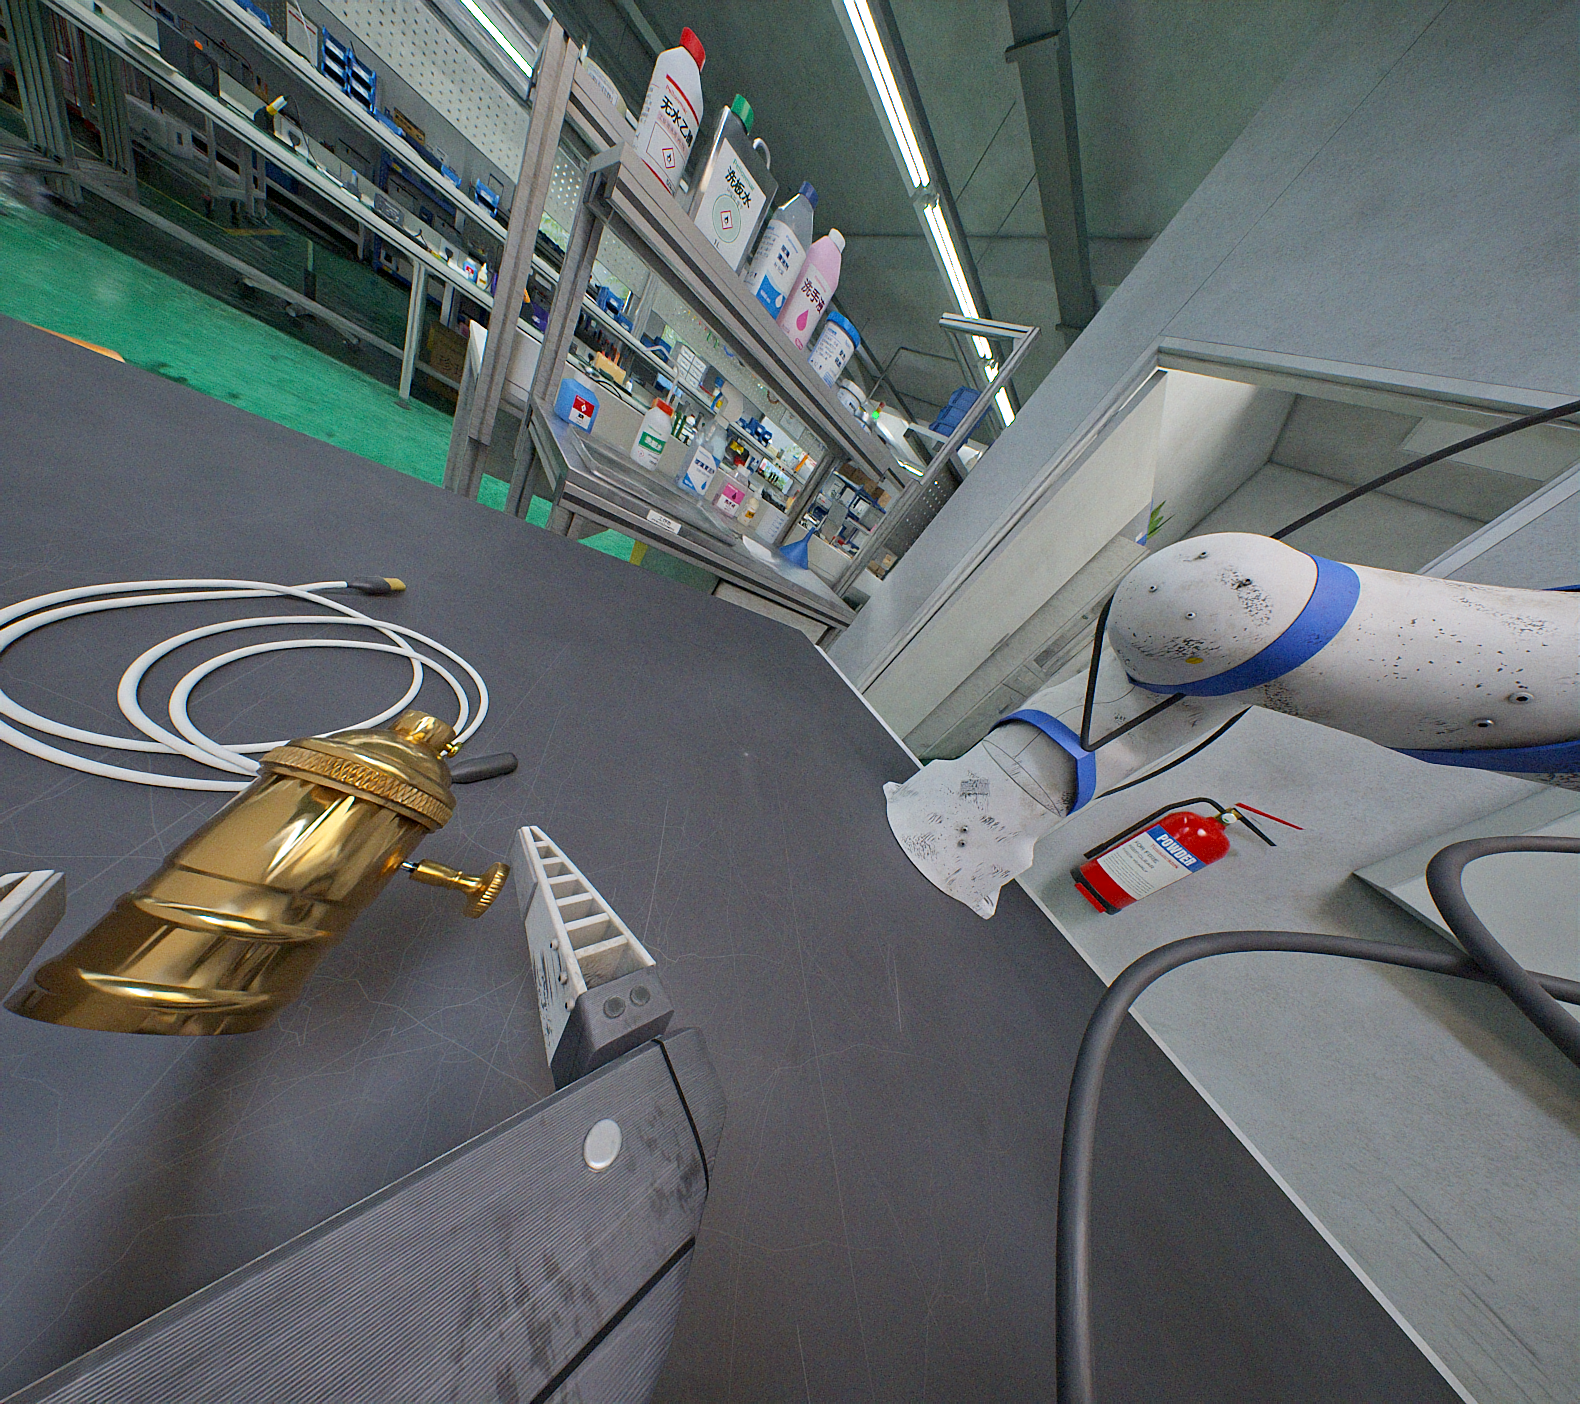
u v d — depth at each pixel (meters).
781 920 0.270
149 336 1.473
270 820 0.085
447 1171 0.051
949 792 0.423
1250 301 1.191
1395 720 0.240
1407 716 0.236
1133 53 1.742
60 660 0.161
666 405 0.851
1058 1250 0.080
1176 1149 0.326
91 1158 0.097
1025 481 1.577
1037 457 1.556
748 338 0.744
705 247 0.632
